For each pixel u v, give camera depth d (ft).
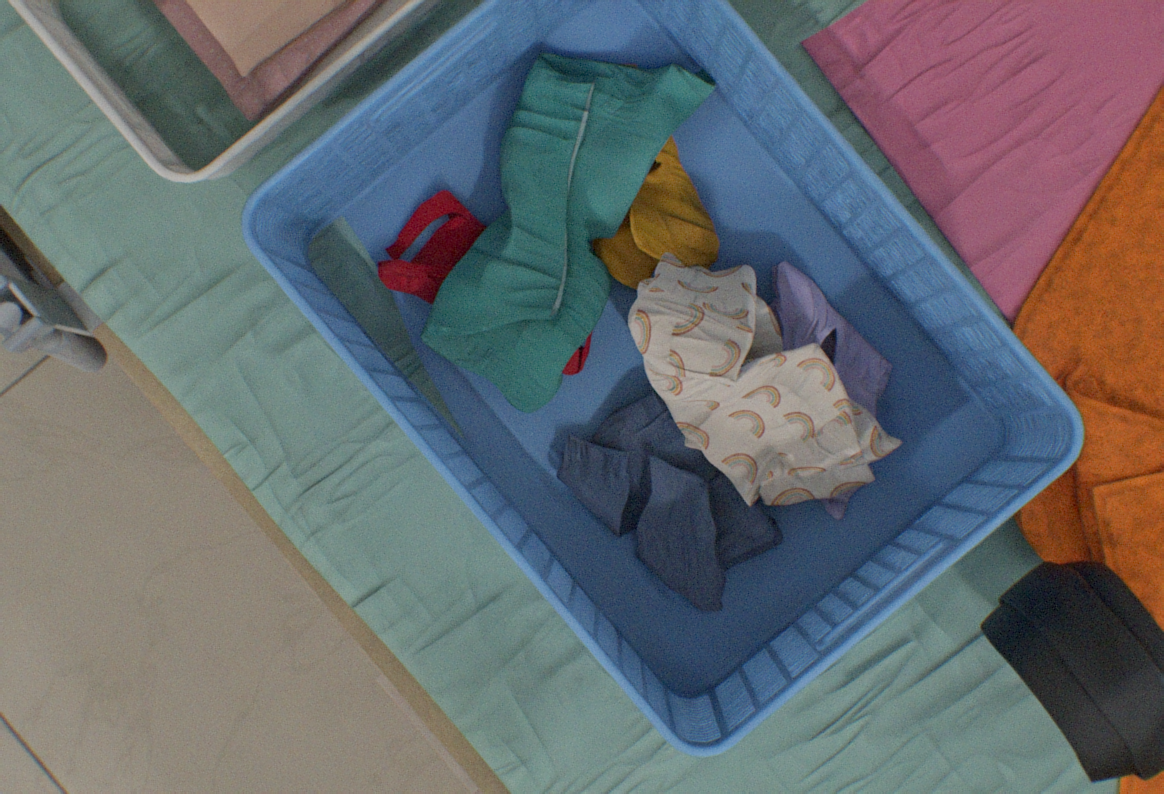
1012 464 4.873
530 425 5.169
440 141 5.191
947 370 5.169
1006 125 5.184
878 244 4.890
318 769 6.781
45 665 6.793
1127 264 5.167
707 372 4.650
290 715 6.786
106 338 5.676
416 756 6.781
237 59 5.070
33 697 6.789
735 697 4.828
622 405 5.170
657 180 5.113
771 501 5.081
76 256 5.180
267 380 5.154
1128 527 5.087
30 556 6.804
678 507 5.021
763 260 5.179
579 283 5.042
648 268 5.131
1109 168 5.180
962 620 5.156
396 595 5.148
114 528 6.806
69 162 5.170
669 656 5.151
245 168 5.186
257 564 6.802
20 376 6.826
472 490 4.626
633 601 5.155
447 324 5.017
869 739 5.147
